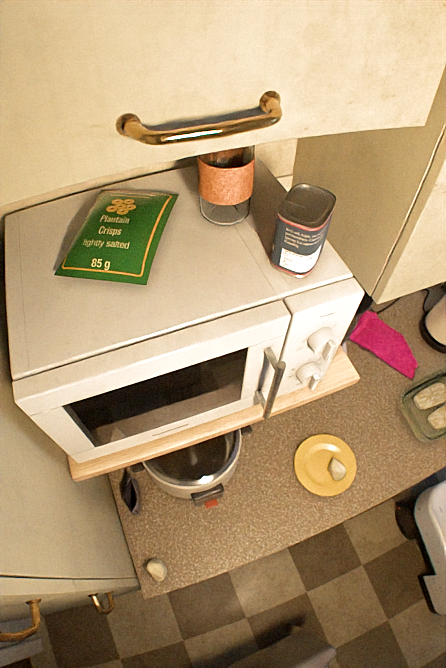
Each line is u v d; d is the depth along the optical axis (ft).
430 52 1.021
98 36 0.752
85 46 0.761
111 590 2.389
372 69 1.035
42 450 1.828
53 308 1.604
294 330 1.683
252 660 3.672
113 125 0.954
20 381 1.420
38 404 1.441
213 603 5.144
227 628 4.932
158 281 1.674
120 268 1.620
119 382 1.520
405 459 3.392
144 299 1.621
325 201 1.541
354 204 2.022
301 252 1.554
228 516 3.175
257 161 2.193
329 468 3.306
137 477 3.370
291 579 5.311
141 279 1.616
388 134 1.579
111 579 2.172
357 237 2.099
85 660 4.622
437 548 4.512
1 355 1.666
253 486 3.316
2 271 2.043
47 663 4.553
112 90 0.874
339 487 3.234
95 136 0.960
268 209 1.938
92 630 4.885
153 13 0.748
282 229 1.515
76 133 0.933
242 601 5.153
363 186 1.893
